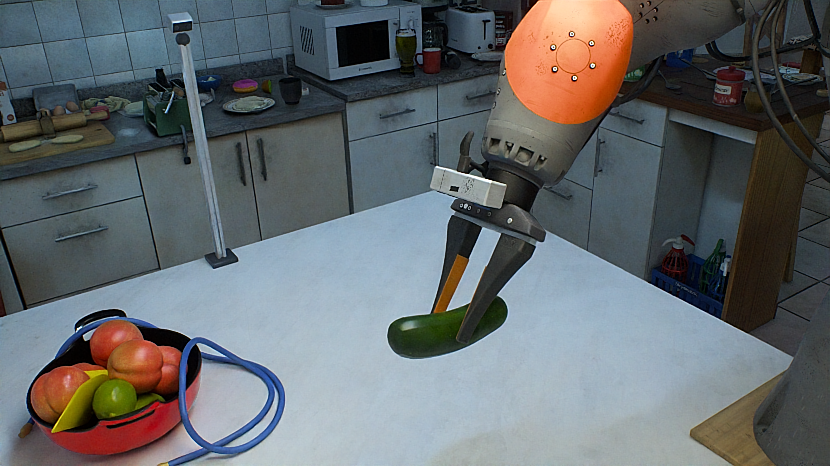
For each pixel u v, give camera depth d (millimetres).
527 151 715
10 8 2531
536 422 1095
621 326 1321
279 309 1414
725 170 2832
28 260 2319
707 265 2973
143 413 972
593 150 2993
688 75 2821
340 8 2939
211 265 1578
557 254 1582
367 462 1031
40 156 2241
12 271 2361
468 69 3032
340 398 1162
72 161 2253
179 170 2483
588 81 699
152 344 1072
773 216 2550
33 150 2257
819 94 2494
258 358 1268
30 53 2617
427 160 3079
